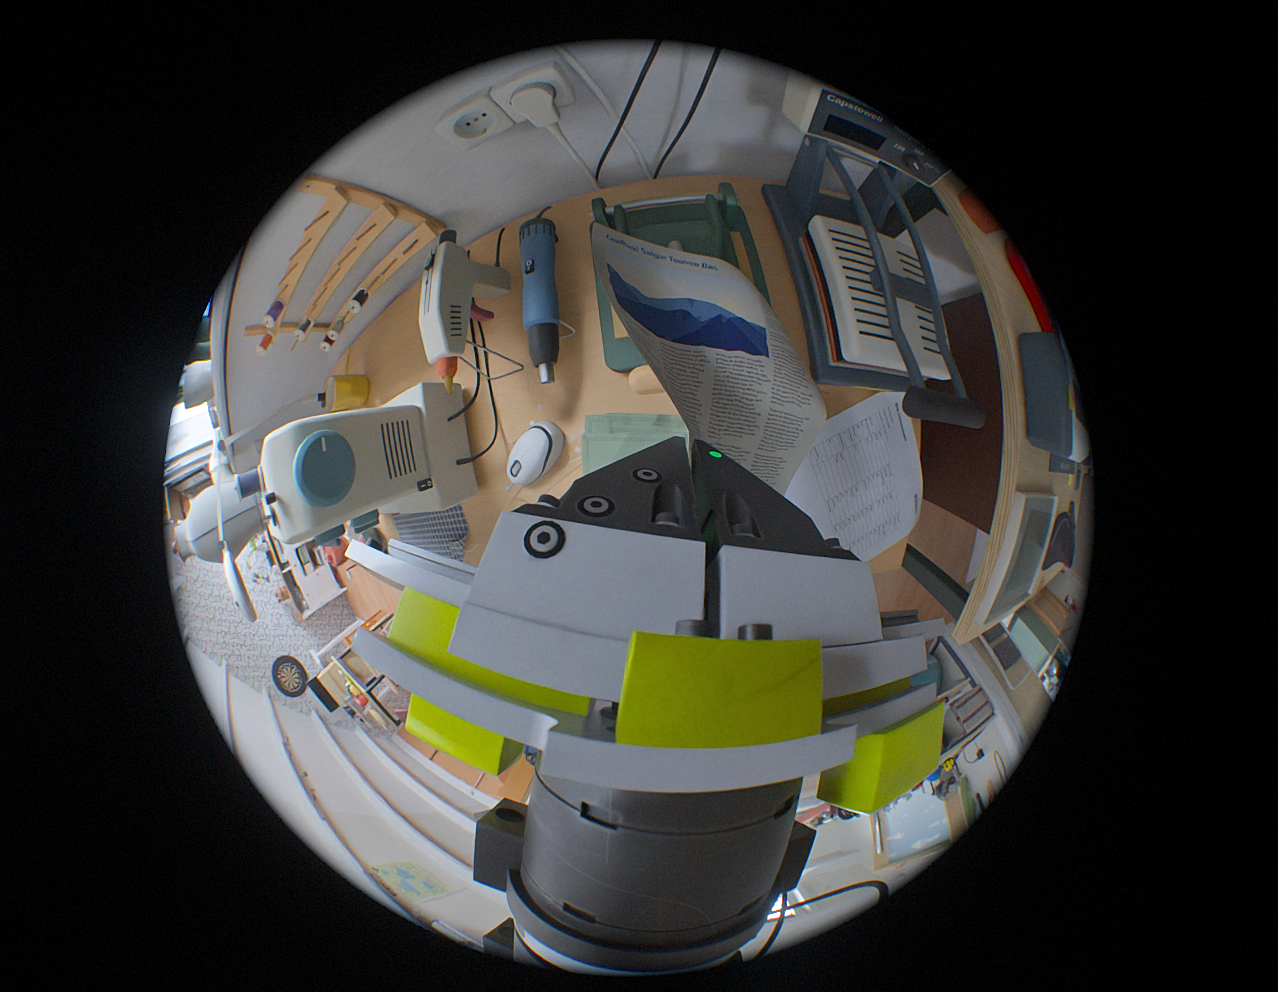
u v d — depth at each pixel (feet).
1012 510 0.265
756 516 0.212
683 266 0.562
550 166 0.490
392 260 0.635
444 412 0.979
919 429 0.727
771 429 0.634
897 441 0.780
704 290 0.565
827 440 0.873
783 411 0.603
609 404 1.018
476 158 0.310
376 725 7.614
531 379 1.044
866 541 0.942
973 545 2.425
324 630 6.770
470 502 1.309
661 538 0.172
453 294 0.610
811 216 0.450
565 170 0.535
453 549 1.439
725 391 0.607
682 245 0.630
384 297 0.966
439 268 0.522
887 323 0.432
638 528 0.185
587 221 0.757
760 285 0.682
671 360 0.570
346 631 7.521
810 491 0.949
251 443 1.141
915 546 2.893
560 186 0.639
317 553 6.673
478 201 0.581
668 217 0.643
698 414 0.627
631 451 1.044
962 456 1.138
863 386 0.702
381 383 1.225
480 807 5.875
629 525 0.186
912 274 0.316
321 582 6.627
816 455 0.902
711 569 0.190
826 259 0.439
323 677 3.420
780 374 0.569
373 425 0.649
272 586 4.299
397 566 0.176
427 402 0.878
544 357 0.853
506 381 1.068
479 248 0.857
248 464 1.491
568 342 0.967
